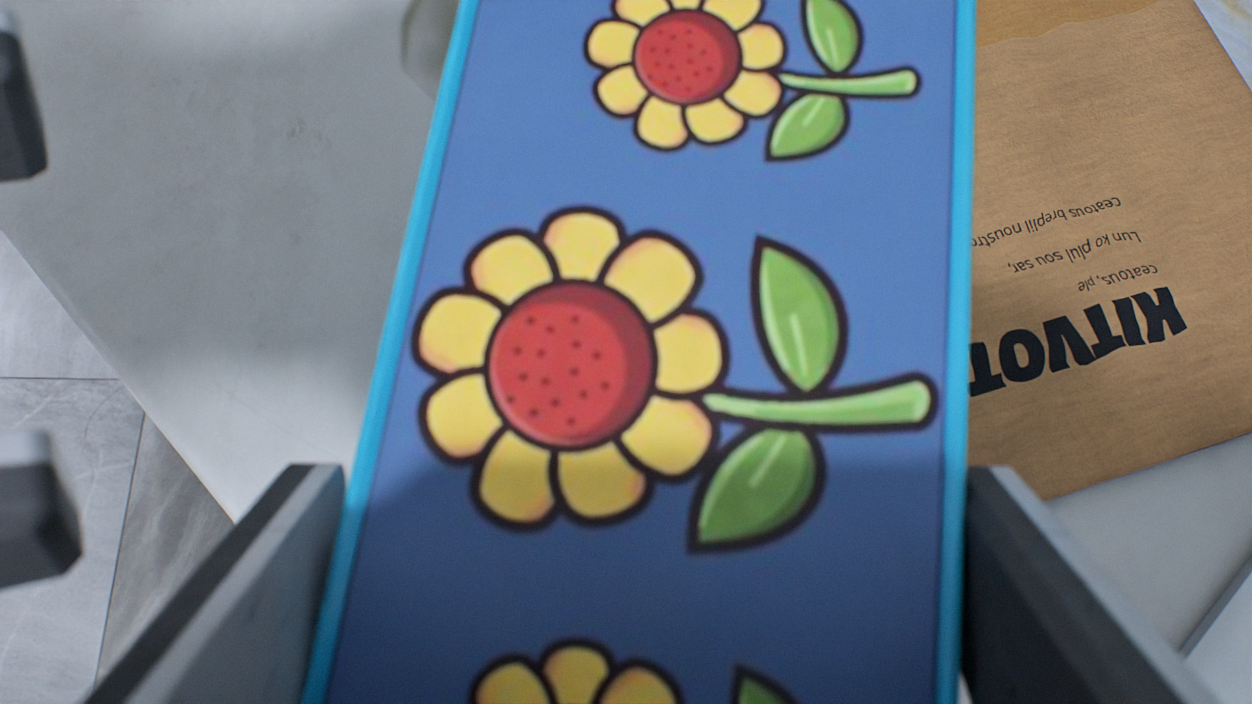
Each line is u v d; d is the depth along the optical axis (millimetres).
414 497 114
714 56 133
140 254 266
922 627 109
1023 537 103
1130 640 84
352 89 288
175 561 1085
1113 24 300
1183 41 299
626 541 112
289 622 104
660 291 122
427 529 113
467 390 119
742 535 112
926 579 110
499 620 110
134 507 1105
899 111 130
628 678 107
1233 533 248
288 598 104
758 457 115
